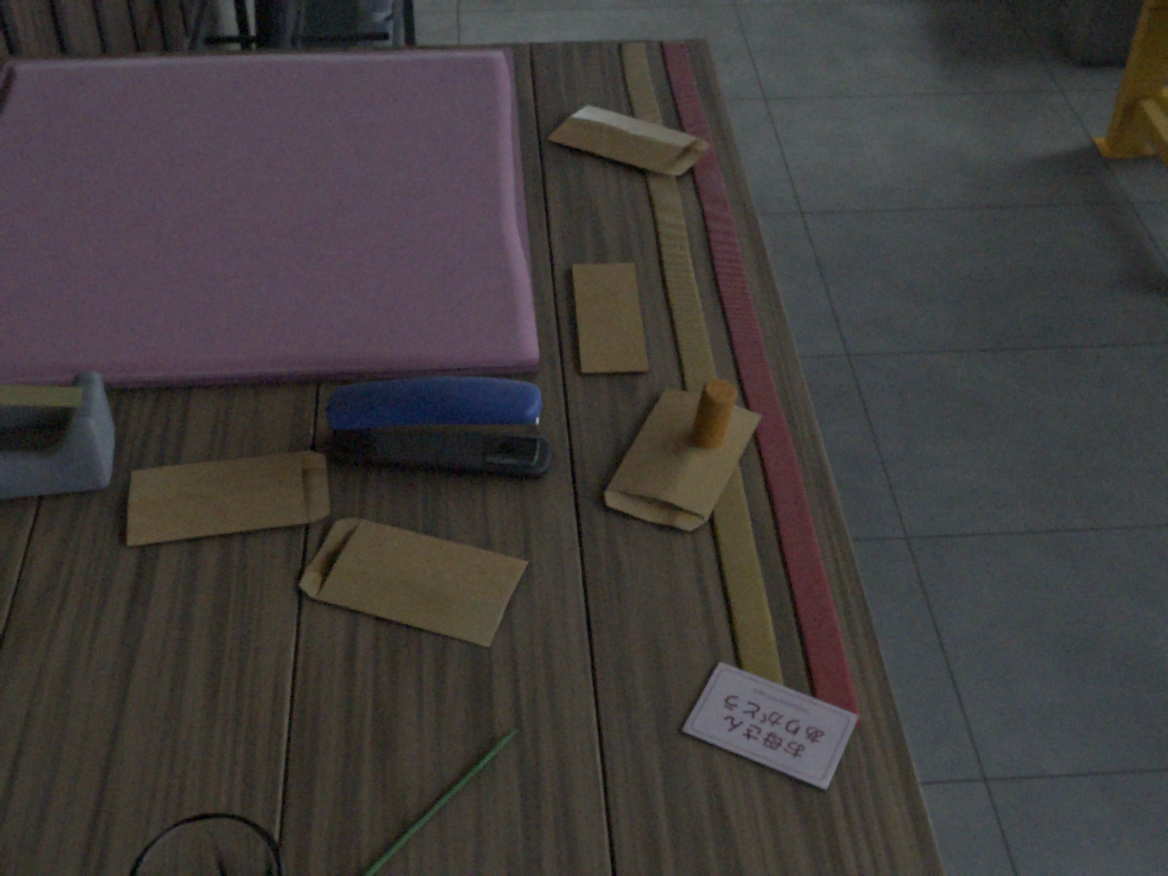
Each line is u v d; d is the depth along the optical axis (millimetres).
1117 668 1921
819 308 2471
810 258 2575
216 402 1040
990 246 2608
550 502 972
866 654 882
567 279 1150
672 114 1333
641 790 810
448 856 779
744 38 3156
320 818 795
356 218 1191
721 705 851
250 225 1182
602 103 1346
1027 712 1868
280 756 824
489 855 780
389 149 1267
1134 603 2003
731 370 1072
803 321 2445
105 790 806
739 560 935
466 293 1120
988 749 1826
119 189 1217
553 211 1218
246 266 1142
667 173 1254
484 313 1102
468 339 1080
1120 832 1742
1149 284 2532
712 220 1210
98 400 963
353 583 912
